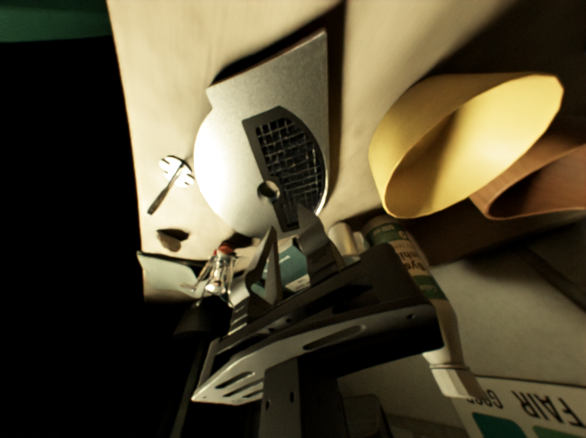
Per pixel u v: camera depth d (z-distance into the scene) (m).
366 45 0.149
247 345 0.106
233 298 0.123
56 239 1.631
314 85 0.151
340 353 0.079
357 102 0.175
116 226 1.556
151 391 1.704
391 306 0.056
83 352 1.614
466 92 0.124
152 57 0.149
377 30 0.144
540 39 0.165
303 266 0.379
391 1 0.136
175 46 0.145
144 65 0.153
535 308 0.221
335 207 0.275
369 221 0.300
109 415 1.549
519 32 0.159
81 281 1.722
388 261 0.066
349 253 0.257
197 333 0.548
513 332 0.227
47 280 1.638
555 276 0.219
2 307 1.500
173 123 0.181
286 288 0.462
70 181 1.254
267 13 0.134
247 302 0.115
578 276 0.210
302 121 0.170
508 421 0.216
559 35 0.165
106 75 0.881
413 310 0.055
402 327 0.063
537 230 0.224
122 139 1.067
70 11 0.270
